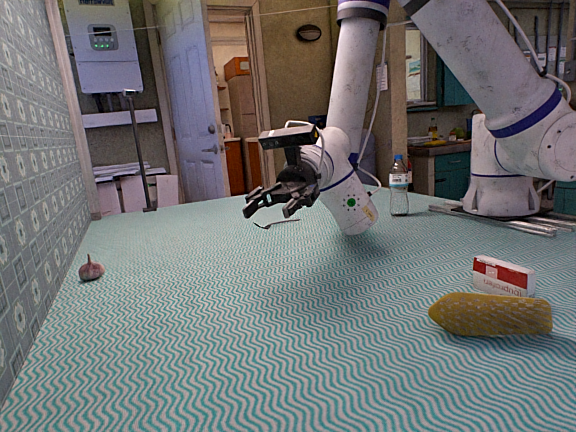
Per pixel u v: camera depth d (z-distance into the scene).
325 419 0.429
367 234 1.103
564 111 0.841
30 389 0.534
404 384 0.473
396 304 0.676
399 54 2.940
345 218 0.891
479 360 0.506
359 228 0.892
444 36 0.826
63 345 0.642
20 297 0.635
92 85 2.796
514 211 1.050
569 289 0.675
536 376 0.468
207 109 2.693
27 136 0.865
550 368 0.479
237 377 0.516
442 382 0.471
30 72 1.017
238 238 1.184
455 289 0.713
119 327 0.686
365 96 0.979
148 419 0.455
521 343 0.534
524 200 1.049
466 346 0.538
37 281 0.742
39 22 1.297
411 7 0.826
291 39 3.536
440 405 0.434
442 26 0.814
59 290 0.891
